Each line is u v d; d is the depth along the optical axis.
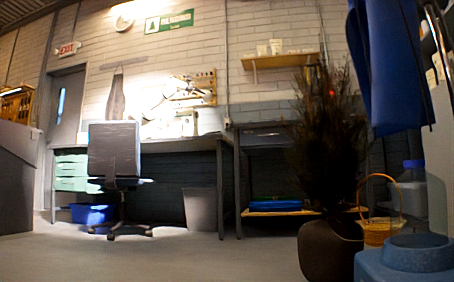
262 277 1.001
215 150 2.494
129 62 2.962
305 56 2.333
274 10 2.698
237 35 2.736
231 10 2.810
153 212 2.569
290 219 2.283
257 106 2.541
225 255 1.356
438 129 1.101
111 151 1.746
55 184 2.132
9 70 3.590
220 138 1.843
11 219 1.497
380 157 2.206
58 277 0.881
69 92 3.319
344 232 0.914
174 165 2.613
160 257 1.306
